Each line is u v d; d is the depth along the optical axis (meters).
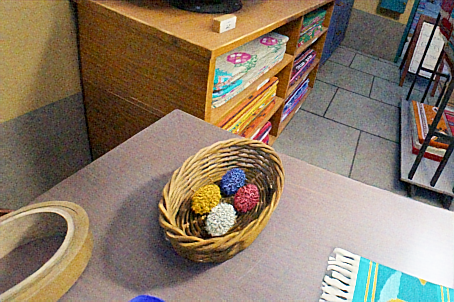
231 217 0.264
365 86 2.038
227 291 0.213
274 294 0.223
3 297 0.133
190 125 0.396
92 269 0.188
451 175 1.183
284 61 0.977
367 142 1.408
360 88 1.983
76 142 0.601
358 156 1.285
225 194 0.297
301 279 0.244
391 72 2.458
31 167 0.495
